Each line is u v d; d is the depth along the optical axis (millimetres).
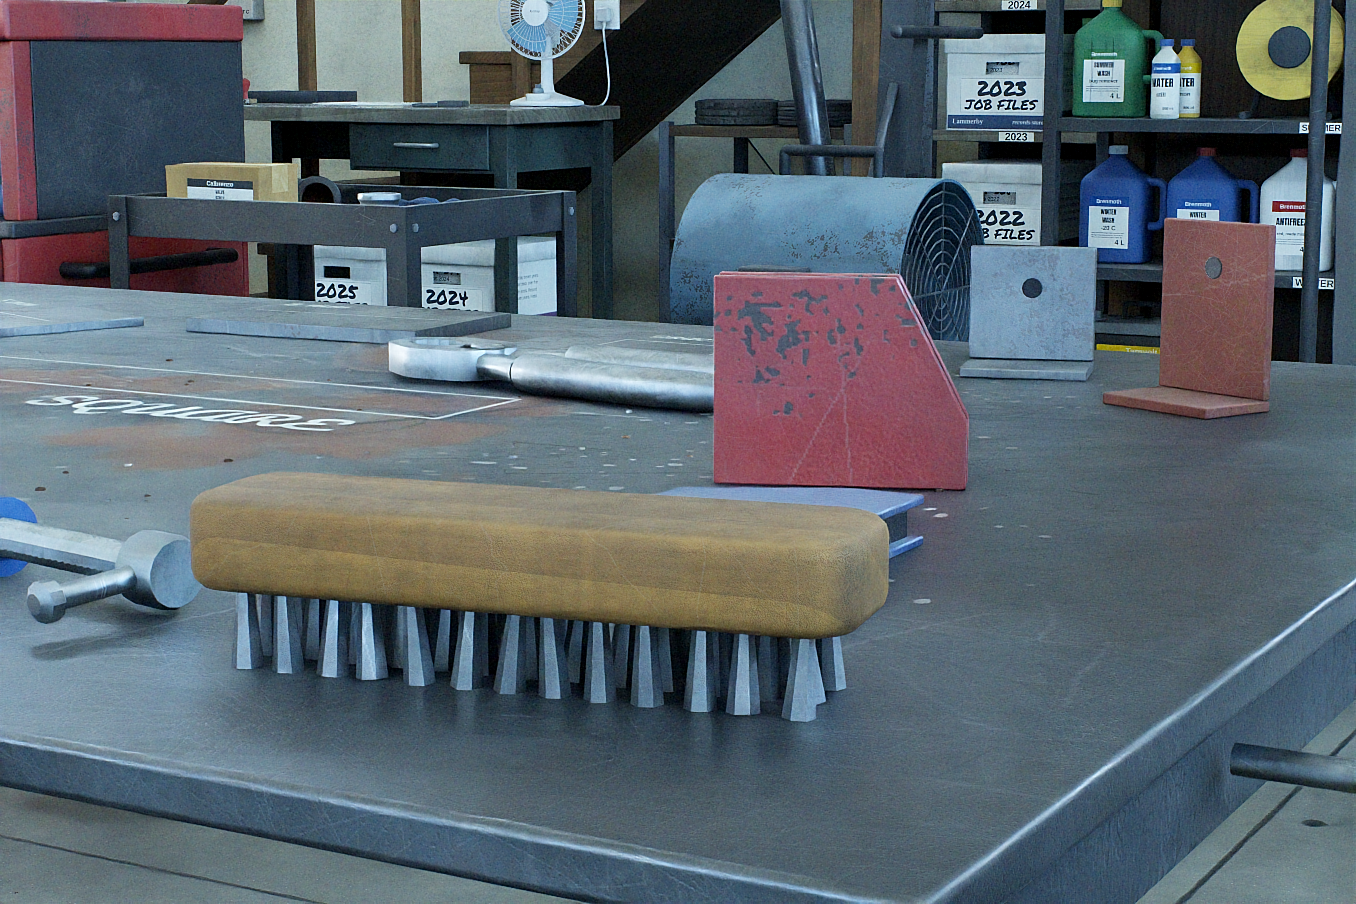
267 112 6831
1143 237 5947
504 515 570
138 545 655
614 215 8187
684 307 3647
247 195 3548
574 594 561
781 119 6899
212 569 593
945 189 3666
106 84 3768
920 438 844
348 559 580
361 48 8609
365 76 8618
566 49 6787
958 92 6573
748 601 547
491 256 6581
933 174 6629
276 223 3466
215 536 591
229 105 4026
